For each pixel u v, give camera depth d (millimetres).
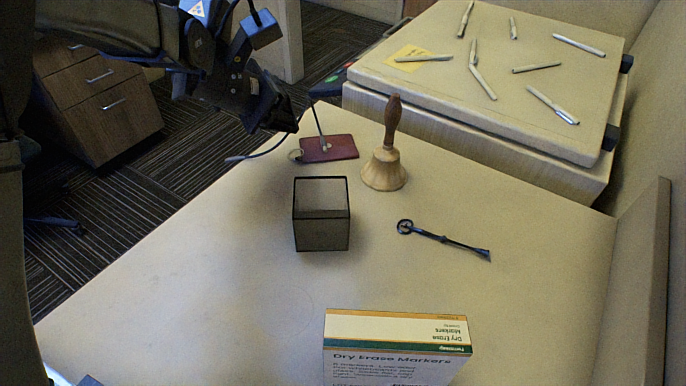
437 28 929
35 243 1594
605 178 629
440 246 545
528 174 695
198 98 475
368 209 589
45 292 1441
